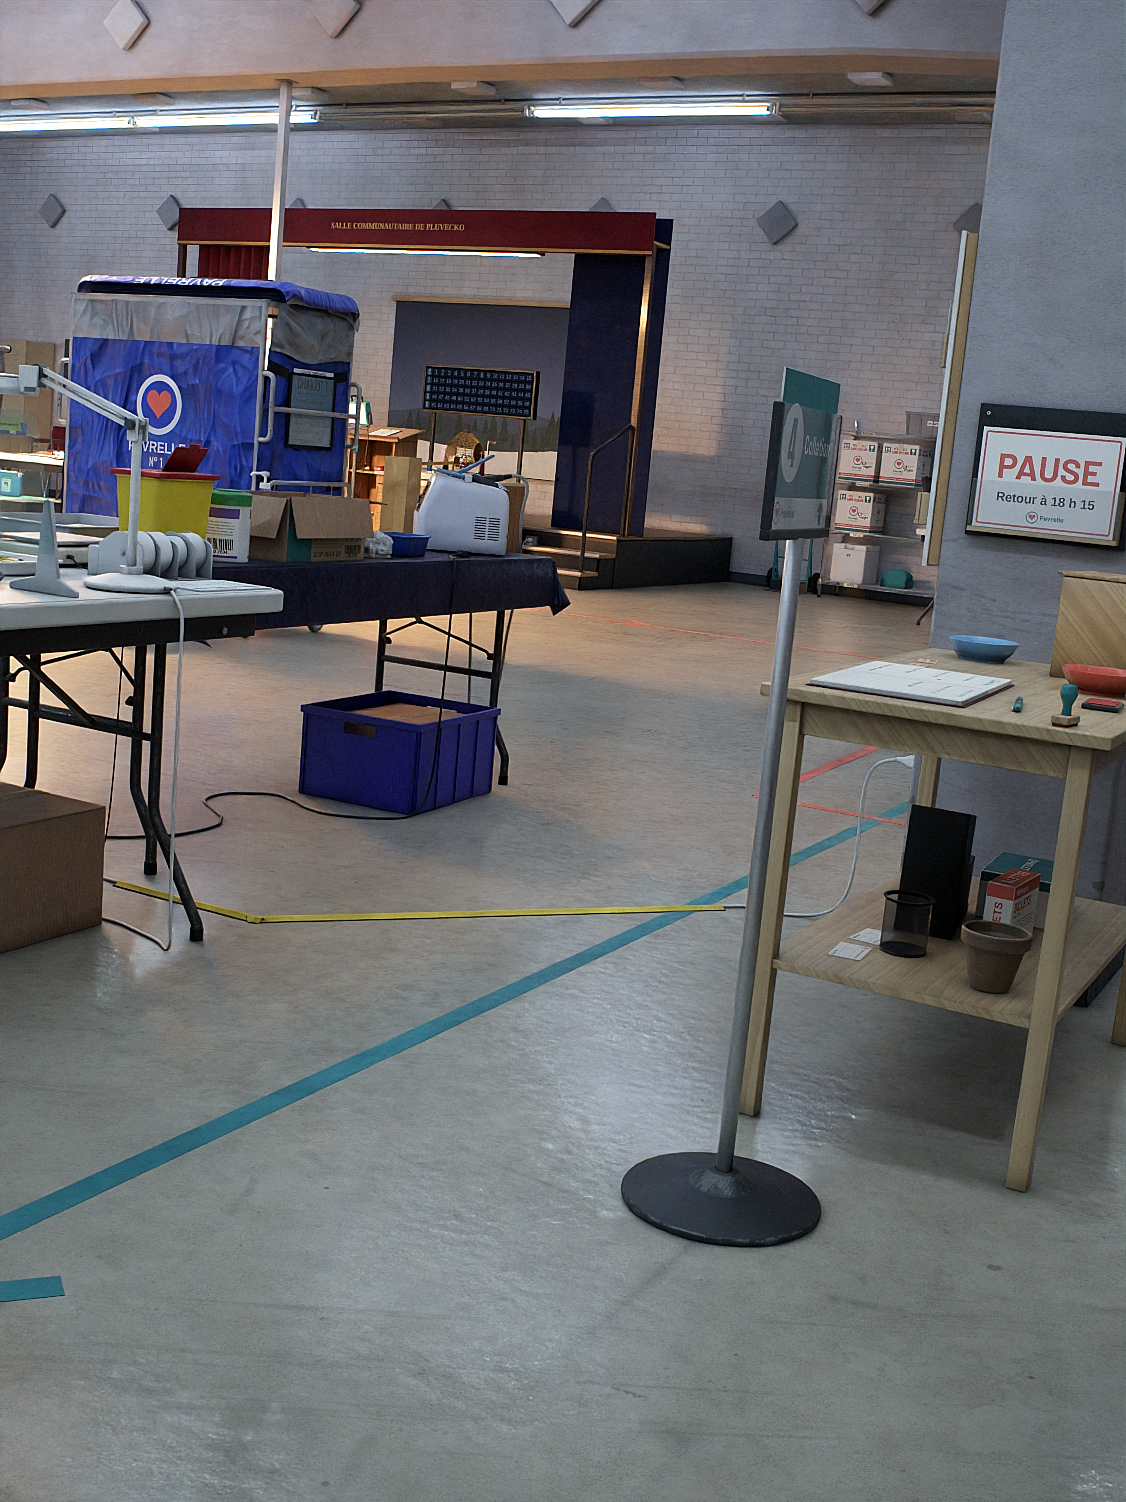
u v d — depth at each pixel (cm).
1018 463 348.0
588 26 981.5
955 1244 240.4
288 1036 299.4
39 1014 298.4
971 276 353.7
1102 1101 303.0
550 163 1611.6
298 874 408.6
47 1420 178.2
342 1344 199.3
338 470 874.4
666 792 550.4
